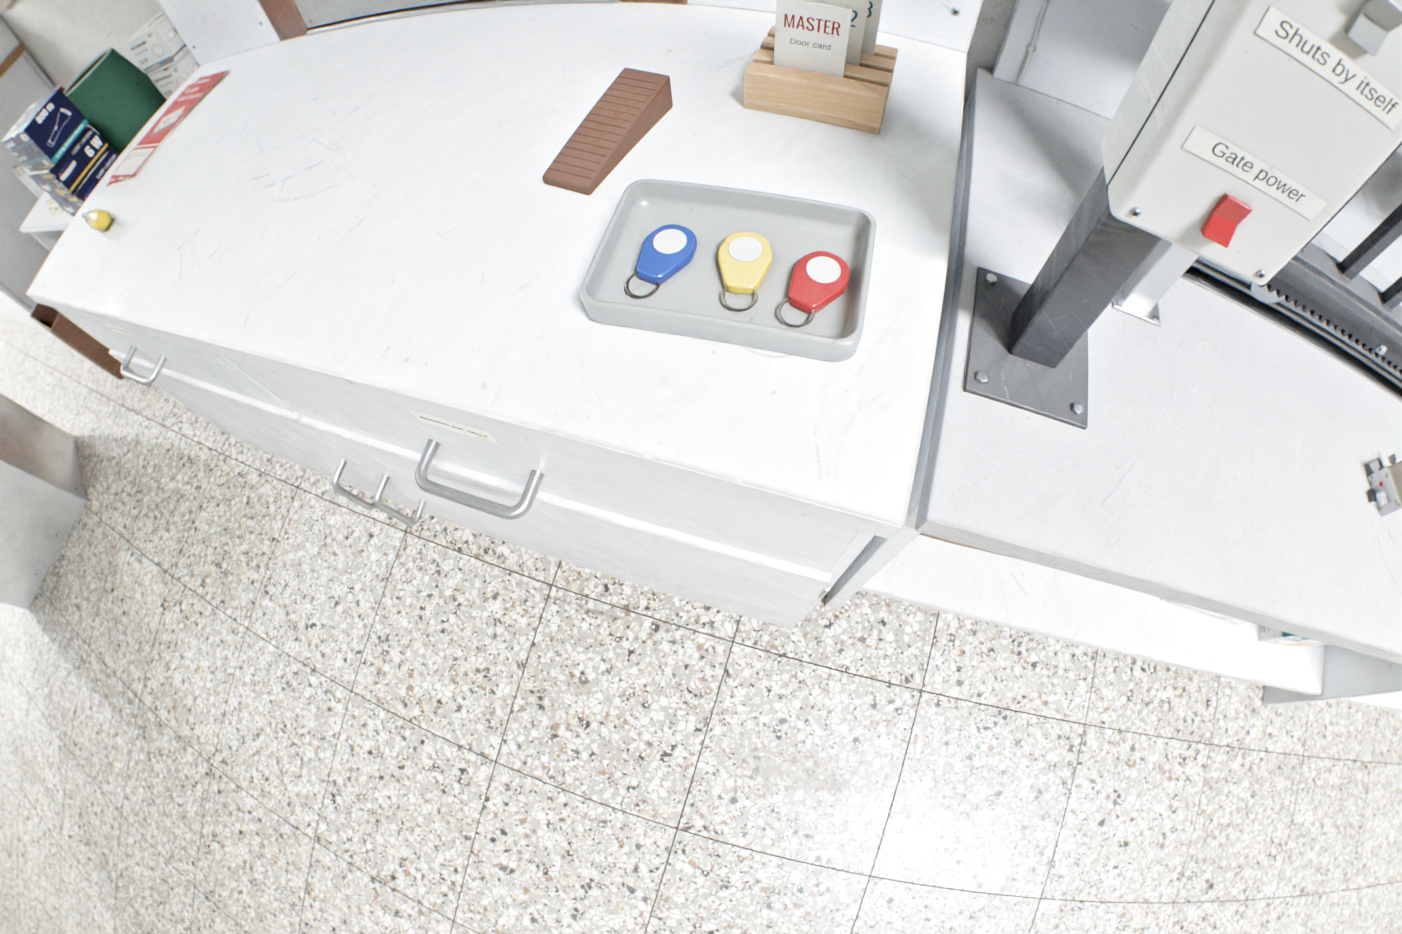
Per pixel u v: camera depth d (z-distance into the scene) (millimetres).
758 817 794
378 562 917
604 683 859
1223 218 174
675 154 361
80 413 1043
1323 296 364
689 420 295
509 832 778
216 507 948
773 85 352
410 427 403
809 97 354
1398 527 364
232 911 677
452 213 348
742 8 434
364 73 431
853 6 308
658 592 905
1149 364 413
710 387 301
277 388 422
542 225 341
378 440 484
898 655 872
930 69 404
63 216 553
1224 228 177
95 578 885
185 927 644
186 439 1003
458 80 408
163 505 949
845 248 327
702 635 884
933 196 349
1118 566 359
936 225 340
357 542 928
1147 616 728
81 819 682
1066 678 853
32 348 1158
